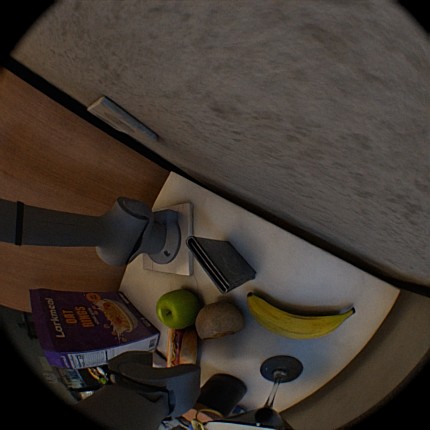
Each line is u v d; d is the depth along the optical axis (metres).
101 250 0.204
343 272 0.187
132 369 0.084
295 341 0.179
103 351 0.142
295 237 0.237
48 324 0.093
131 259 0.247
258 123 0.060
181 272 0.288
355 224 0.097
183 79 0.051
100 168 0.286
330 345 0.150
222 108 0.062
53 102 0.139
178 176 0.382
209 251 0.189
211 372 0.206
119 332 0.212
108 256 0.211
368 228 0.086
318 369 0.137
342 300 0.173
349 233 0.128
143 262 0.339
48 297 0.150
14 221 0.056
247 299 0.217
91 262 0.327
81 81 0.085
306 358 0.157
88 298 0.252
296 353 0.169
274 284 0.228
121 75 0.061
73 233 0.137
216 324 0.179
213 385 0.158
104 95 0.106
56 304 0.155
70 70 0.063
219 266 0.175
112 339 0.181
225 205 0.305
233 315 0.195
